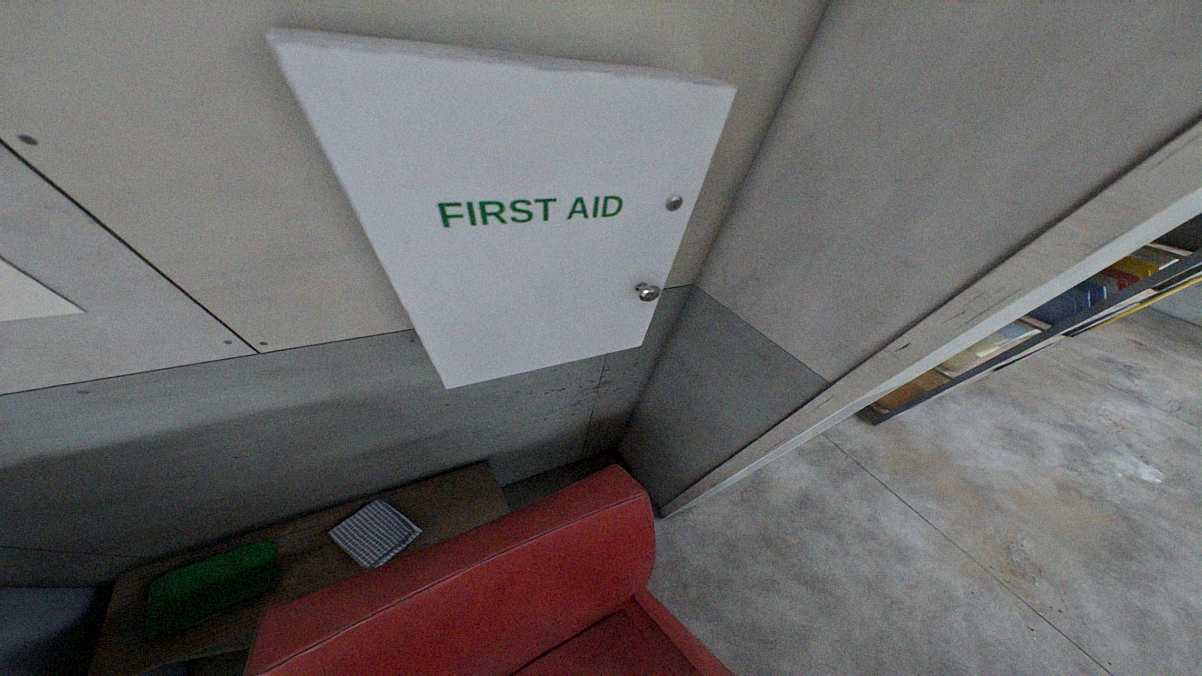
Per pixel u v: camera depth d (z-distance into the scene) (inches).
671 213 16.92
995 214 14.55
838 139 18.33
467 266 14.96
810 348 24.20
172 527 32.20
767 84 18.90
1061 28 11.74
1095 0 11.06
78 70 10.34
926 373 74.94
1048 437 83.64
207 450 25.62
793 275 23.30
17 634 29.33
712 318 31.58
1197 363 116.26
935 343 17.55
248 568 34.31
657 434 50.39
